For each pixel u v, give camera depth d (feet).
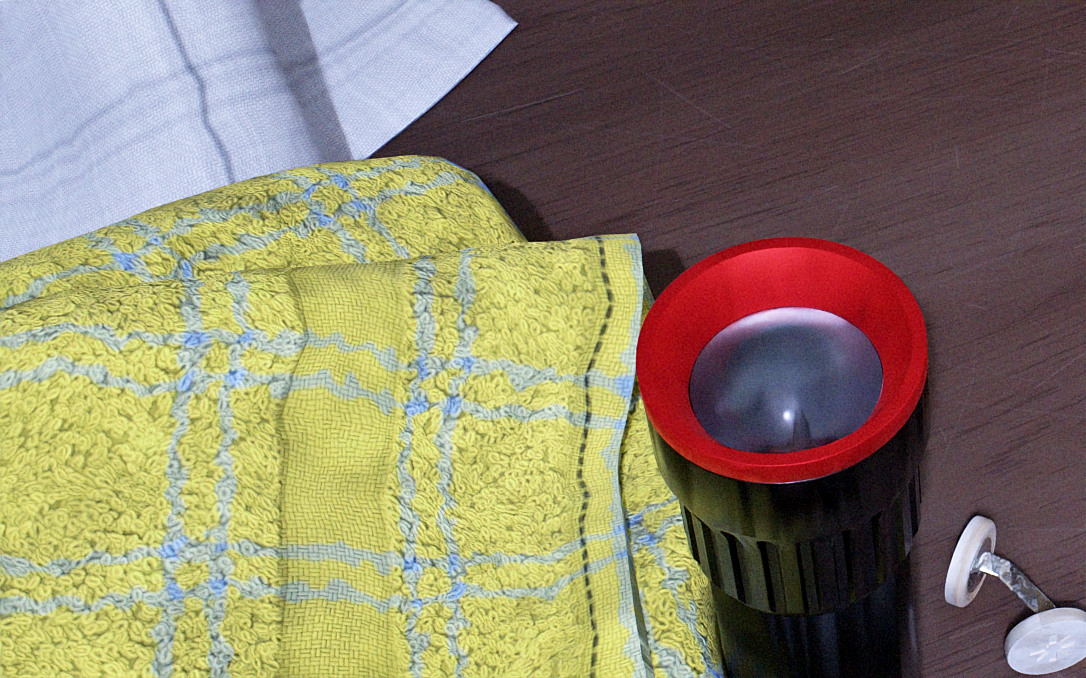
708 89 1.645
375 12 1.667
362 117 1.610
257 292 1.157
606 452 1.228
